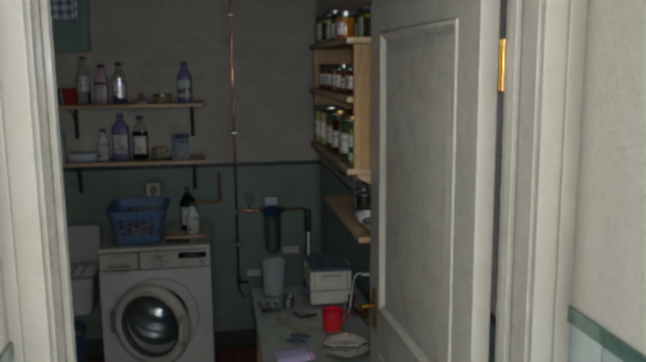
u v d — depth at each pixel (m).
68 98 4.003
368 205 2.665
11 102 1.102
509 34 1.344
